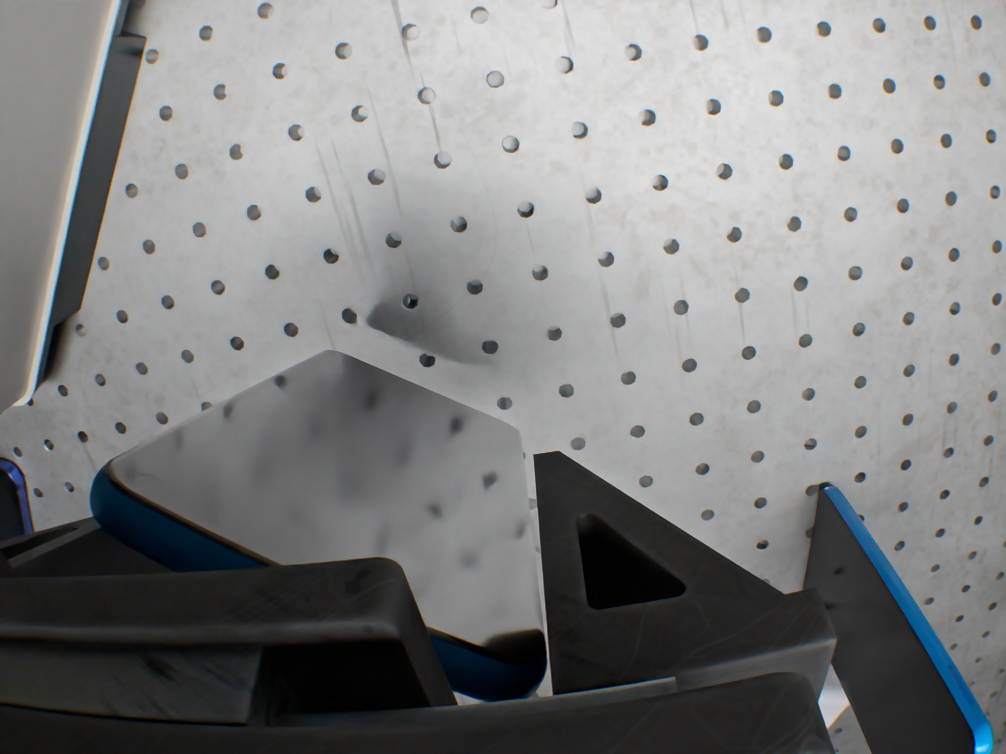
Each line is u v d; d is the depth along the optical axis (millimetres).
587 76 245
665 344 286
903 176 256
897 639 228
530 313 281
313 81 245
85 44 200
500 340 285
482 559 126
